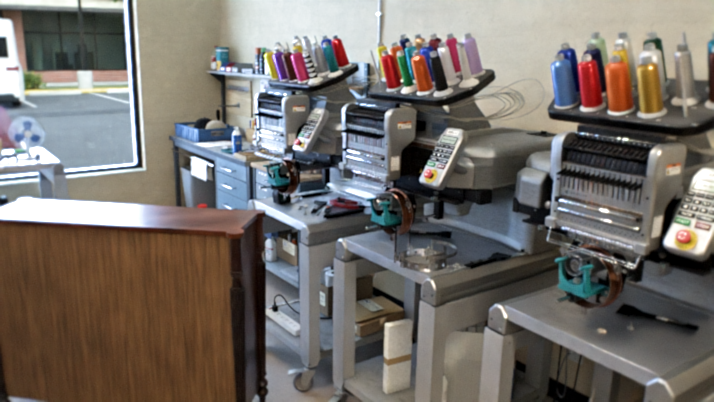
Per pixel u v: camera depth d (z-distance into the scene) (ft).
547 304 6.202
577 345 5.461
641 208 4.643
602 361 5.251
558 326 5.703
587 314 5.973
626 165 4.724
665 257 5.037
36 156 13.396
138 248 7.832
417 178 7.451
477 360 7.583
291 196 10.579
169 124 17.321
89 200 16.439
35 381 8.539
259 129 9.337
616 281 5.223
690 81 4.842
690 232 4.372
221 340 7.983
